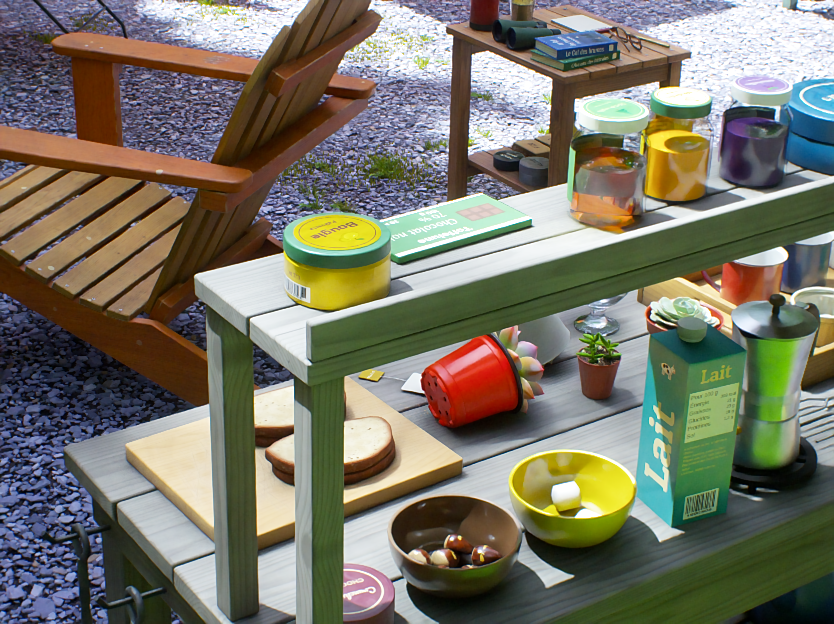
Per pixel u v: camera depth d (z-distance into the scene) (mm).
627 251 1433
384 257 1364
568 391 1986
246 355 1442
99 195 3695
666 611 1731
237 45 5879
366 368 1311
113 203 3909
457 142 4355
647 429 1730
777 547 1804
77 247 3511
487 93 5396
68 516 3100
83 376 3627
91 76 3781
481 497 1652
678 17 6319
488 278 1349
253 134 3182
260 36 5987
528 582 1627
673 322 1997
